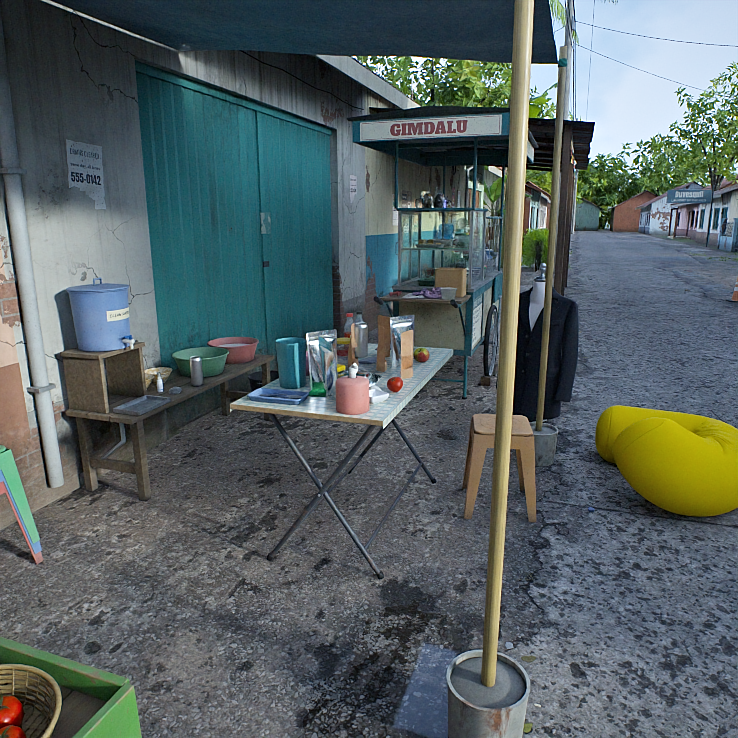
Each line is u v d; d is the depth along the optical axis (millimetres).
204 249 4148
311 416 2073
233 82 4170
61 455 2977
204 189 4070
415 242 9197
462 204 12633
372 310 7477
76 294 2775
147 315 3521
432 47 2704
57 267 2869
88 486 3063
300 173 5440
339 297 6412
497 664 1613
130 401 2999
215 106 4117
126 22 2893
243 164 4519
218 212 4256
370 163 6998
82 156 2952
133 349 3008
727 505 2648
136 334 3443
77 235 2970
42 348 2736
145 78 3420
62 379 2953
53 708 877
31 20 2604
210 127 4070
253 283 4807
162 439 3738
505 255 1259
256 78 4454
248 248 4684
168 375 3410
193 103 3880
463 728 1492
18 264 2608
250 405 2156
